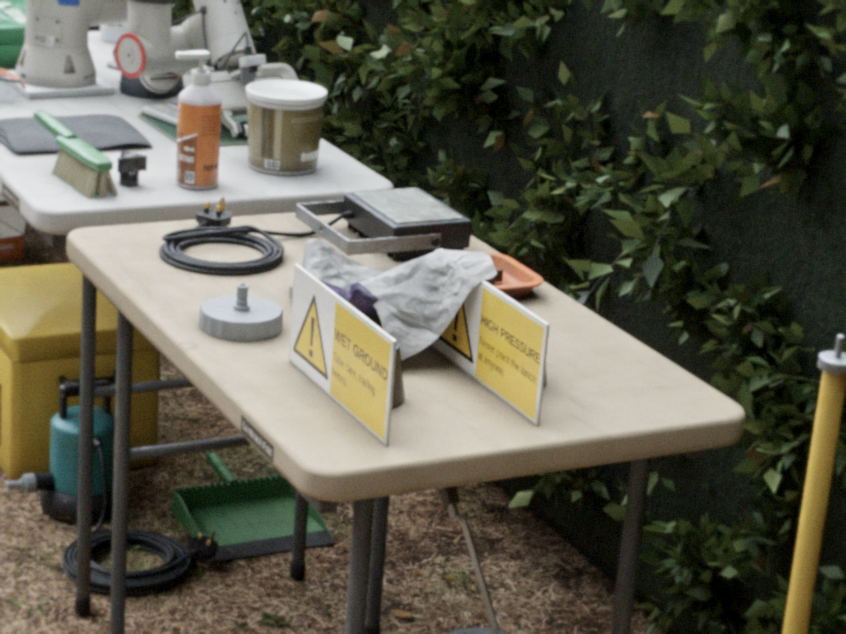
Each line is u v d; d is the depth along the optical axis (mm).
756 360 2894
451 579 3585
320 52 4158
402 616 3452
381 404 2286
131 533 3619
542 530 3828
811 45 2924
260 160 3309
